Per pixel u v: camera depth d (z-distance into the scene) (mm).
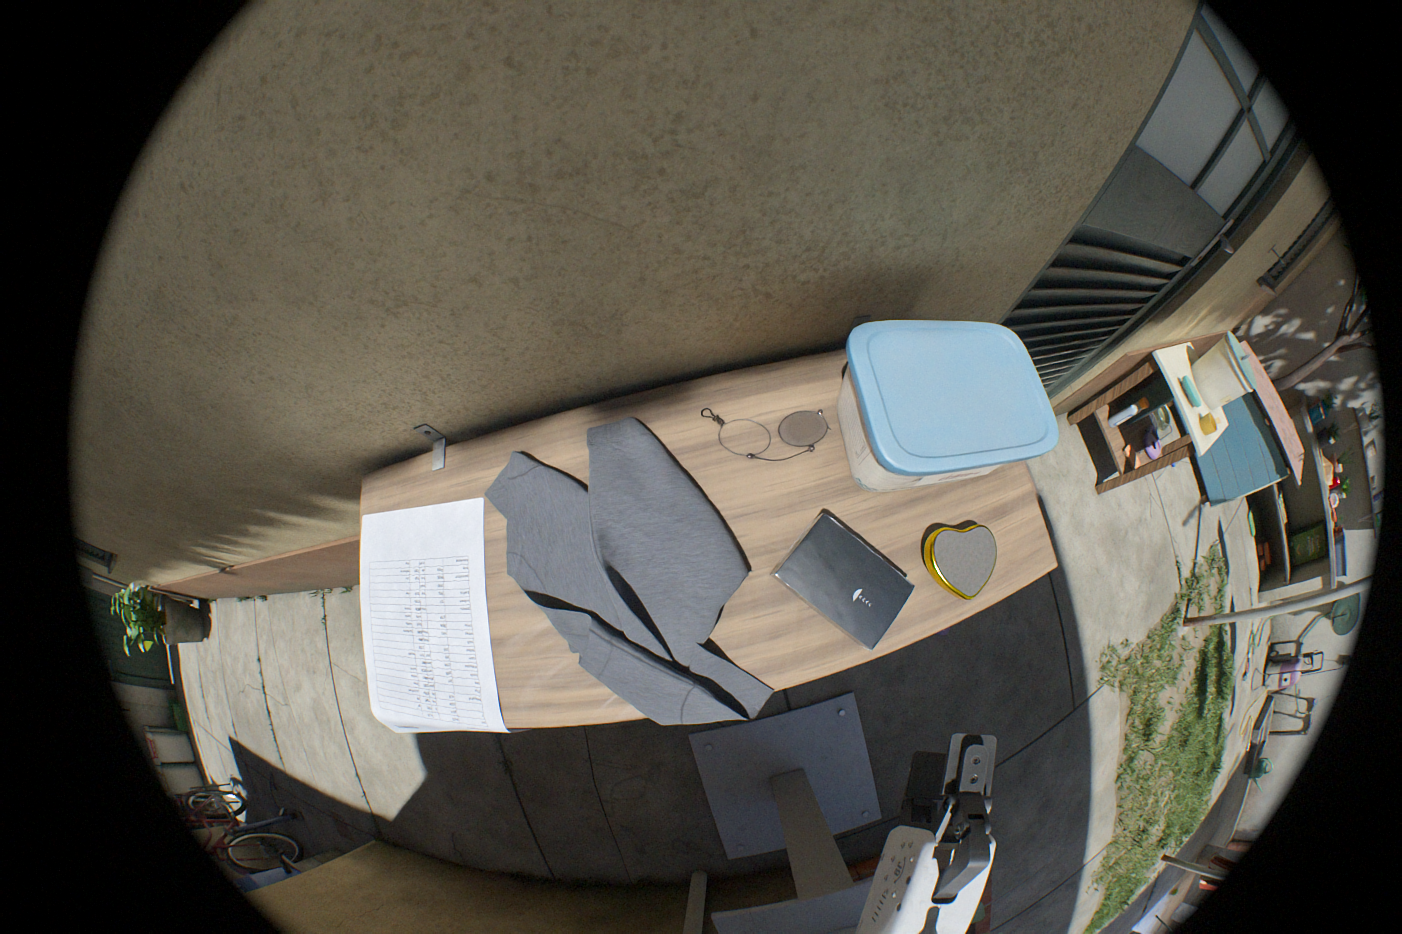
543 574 317
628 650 271
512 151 141
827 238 262
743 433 366
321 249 127
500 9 68
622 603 281
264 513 352
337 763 706
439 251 177
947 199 232
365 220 131
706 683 279
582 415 376
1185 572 944
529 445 365
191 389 110
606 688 284
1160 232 300
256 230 82
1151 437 995
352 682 876
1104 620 938
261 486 289
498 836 717
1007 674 919
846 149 187
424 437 357
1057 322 567
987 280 342
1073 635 936
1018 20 78
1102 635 917
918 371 273
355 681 880
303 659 871
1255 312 708
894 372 272
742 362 406
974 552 293
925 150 188
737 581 298
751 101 150
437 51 72
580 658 286
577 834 757
